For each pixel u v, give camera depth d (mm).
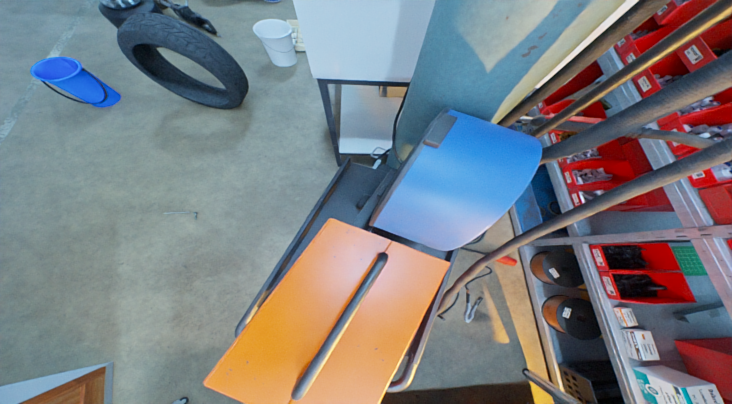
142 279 1202
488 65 299
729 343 833
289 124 1610
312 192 1441
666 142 735
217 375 296
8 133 1440
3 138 1425
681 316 909
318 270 350
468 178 244
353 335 322
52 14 1824
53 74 1392
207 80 1698
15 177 1345
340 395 297
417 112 451
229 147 1513
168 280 1209
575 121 508
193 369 1082
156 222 1310
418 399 1102
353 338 321
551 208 1416
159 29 1049
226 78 1274
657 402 764
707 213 651
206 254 1268
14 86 1564
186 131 1533
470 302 1275
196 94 1569
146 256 1243
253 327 317
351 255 361
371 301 340
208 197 1383
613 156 1066
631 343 837
